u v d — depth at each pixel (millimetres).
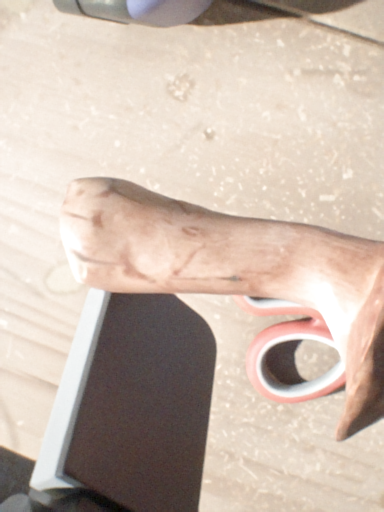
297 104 289
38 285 331
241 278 84
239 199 302
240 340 313
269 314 296
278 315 307
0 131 321
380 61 278
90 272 87
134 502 78
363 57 279
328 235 84
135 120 306
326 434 312
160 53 298
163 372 94
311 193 294
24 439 349
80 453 76
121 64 303
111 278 87
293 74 287
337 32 281
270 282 84
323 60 283
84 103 310
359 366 66
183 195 307
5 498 1376
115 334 90
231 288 85
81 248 86
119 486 78
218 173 302
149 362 93
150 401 89
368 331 71
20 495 74
